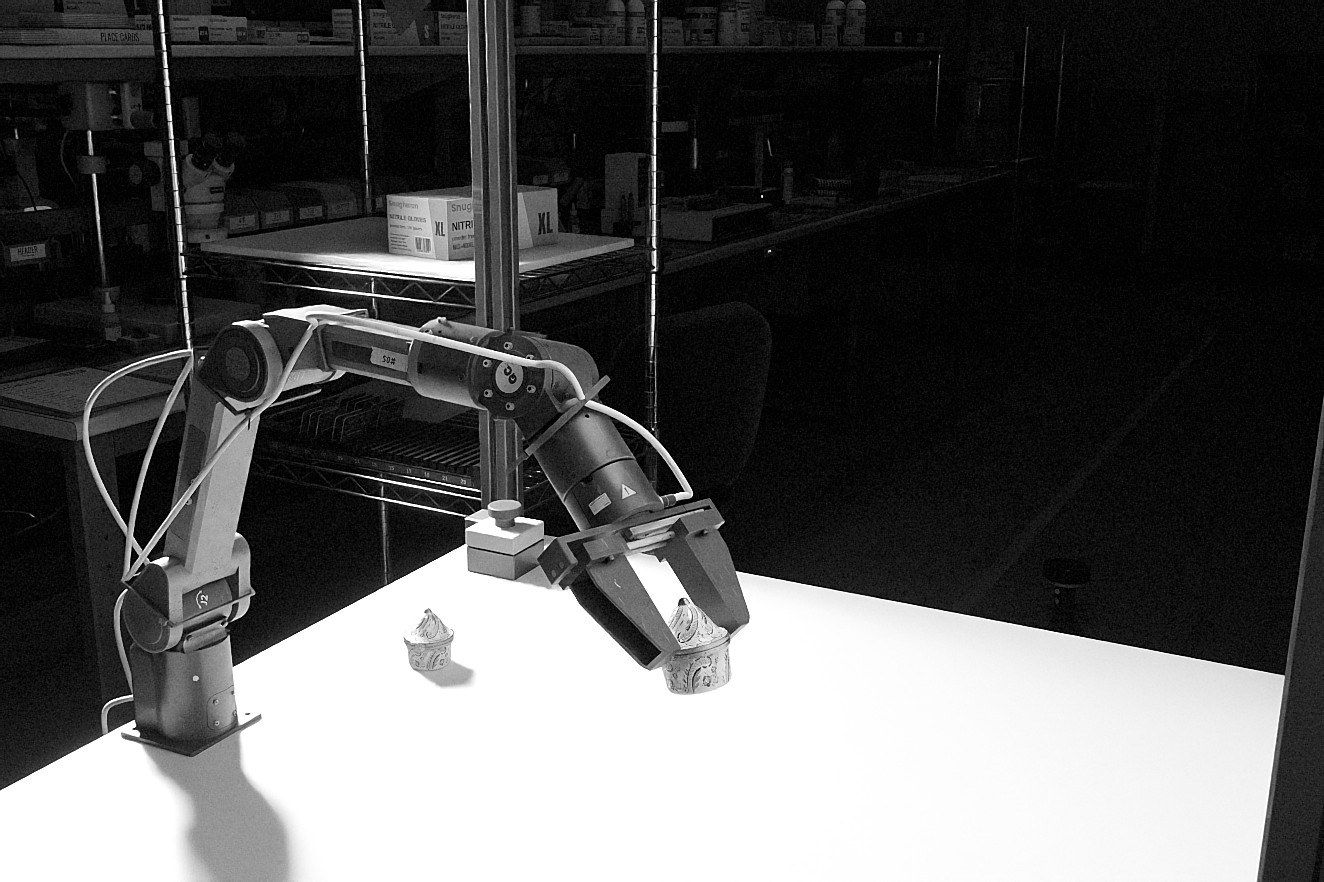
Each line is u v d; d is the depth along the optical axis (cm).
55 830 111.3
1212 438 556.5
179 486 117.6
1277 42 914.4
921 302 844.5
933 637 148.6
